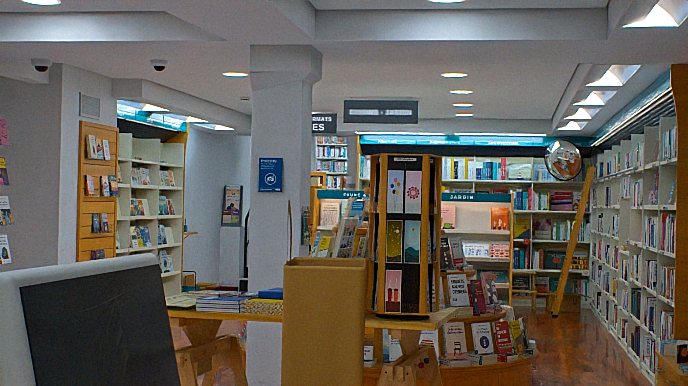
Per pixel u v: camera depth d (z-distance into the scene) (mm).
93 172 9395
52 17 6359
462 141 14105
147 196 11834
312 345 1601
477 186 14432
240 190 15564
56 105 8754
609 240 12065
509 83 9536
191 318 4880
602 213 12543
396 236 4603
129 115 10757
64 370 740
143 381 882
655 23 5380
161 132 12168
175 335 10205
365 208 8103
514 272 13690
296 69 6275
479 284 7357
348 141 14741
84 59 7163
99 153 9424
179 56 6907
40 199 8766
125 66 8917
